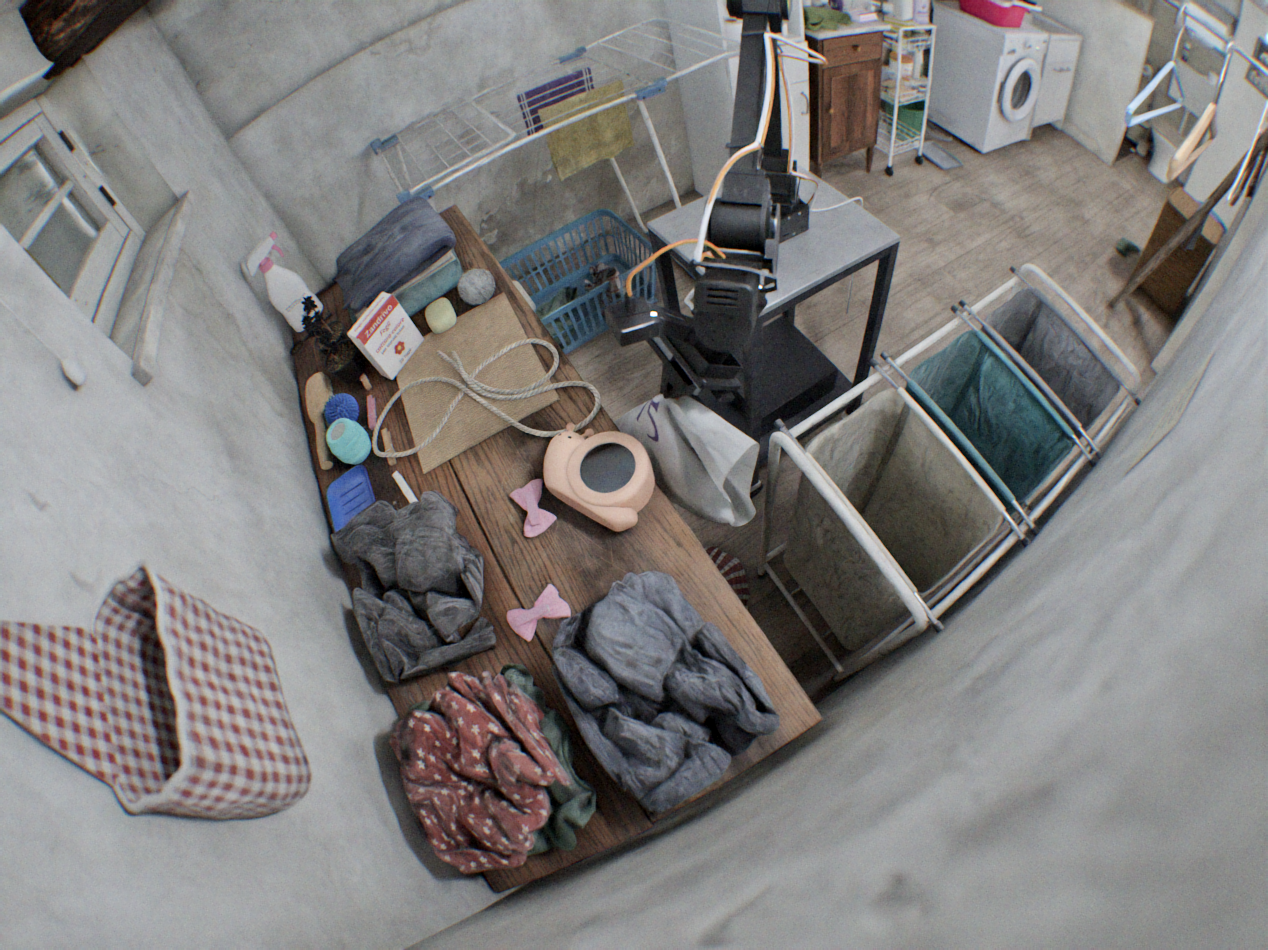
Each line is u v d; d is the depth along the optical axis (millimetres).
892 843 137
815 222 1044
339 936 301
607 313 557
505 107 1602
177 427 529
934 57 2035
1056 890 52
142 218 682
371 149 1461
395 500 859
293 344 1097
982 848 90
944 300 1876
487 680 591
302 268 1495
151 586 294
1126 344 1647
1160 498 200
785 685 649
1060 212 2020
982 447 1090
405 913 407
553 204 2059
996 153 2273
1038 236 1963
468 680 590
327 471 913
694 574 732
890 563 742
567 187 2025
